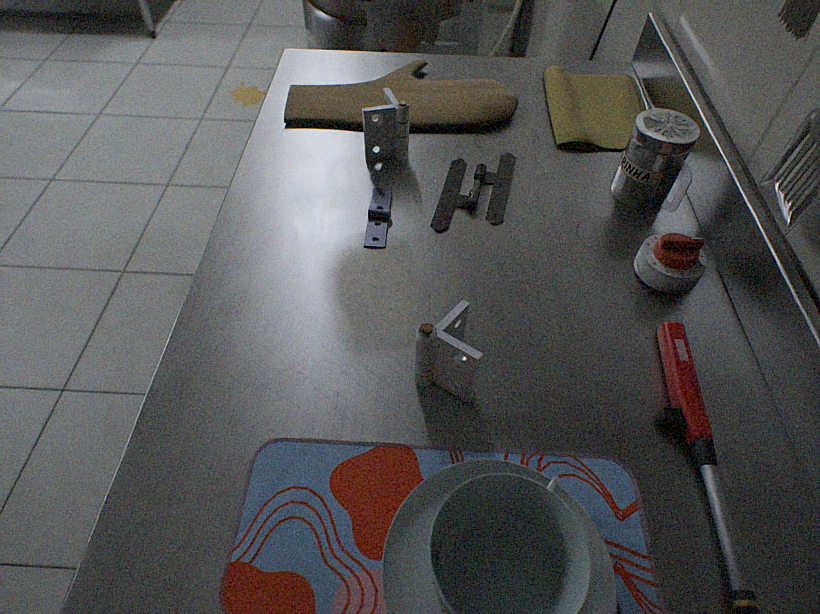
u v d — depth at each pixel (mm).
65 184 2053
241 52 2709
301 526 430
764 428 493
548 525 397
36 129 2273
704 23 727
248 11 2999
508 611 386
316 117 777
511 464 444
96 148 2197
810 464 459
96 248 1846
